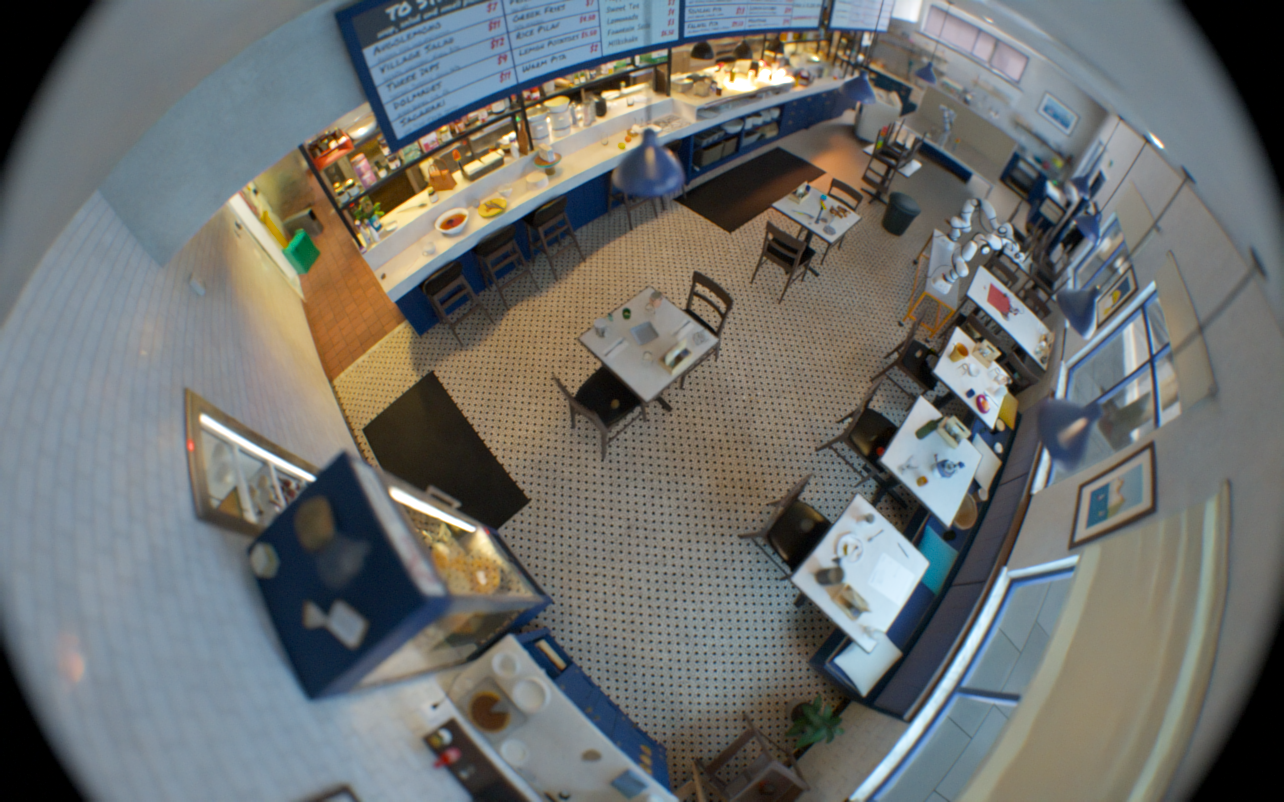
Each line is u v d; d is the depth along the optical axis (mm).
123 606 337
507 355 3569
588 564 2764
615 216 4406
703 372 3442
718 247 4139
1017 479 2160
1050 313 2846
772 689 2312
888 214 4173
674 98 3778
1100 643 676
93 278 515
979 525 2338
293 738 626
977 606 1674
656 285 3895
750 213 4412
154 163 746
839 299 3811
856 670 1887
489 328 3716
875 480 2937
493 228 3162
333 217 4939
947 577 2199
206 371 1336
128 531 480
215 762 316
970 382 2515
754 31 2926
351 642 883
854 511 2146
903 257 4147
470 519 2273
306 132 1428
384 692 1210
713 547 2798
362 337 3754
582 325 3693
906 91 5743
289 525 1081
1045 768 497
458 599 1208
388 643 972
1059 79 2984
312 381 2928
